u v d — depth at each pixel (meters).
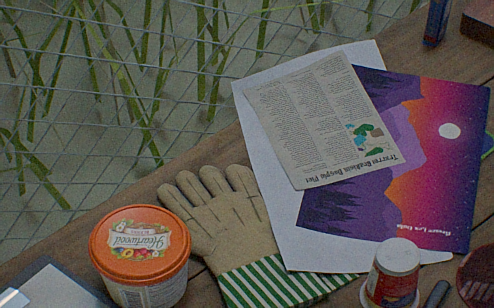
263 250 1.462
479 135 1.593
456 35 1.711
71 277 1.466
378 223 1.511
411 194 1.534
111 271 1.345
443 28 1.681
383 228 1.507
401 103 1.628
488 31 1.677
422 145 1.584
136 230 1.381
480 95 1.639
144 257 1.358
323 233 1.501
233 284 1.433
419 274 1.467
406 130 1.599
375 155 1.573
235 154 1.584
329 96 1.637
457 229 1.503
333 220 1.515
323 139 1.591
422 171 1.556
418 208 1.522
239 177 1.529
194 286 1.461
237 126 1.613
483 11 1.682
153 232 1.379
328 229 1.505
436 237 1.496
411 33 1.714
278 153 1.581
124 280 1.345
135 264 1.352
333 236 1.499
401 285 1.370
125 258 1.357
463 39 1.706
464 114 1.616
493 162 1.571
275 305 1.414
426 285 1.458
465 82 1.656
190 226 1.487
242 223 1.487
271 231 1.485
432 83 1.651
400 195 1.534
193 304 1.445
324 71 1.661
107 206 1.535
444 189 1.539
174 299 1.430
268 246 1.466
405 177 1.551
